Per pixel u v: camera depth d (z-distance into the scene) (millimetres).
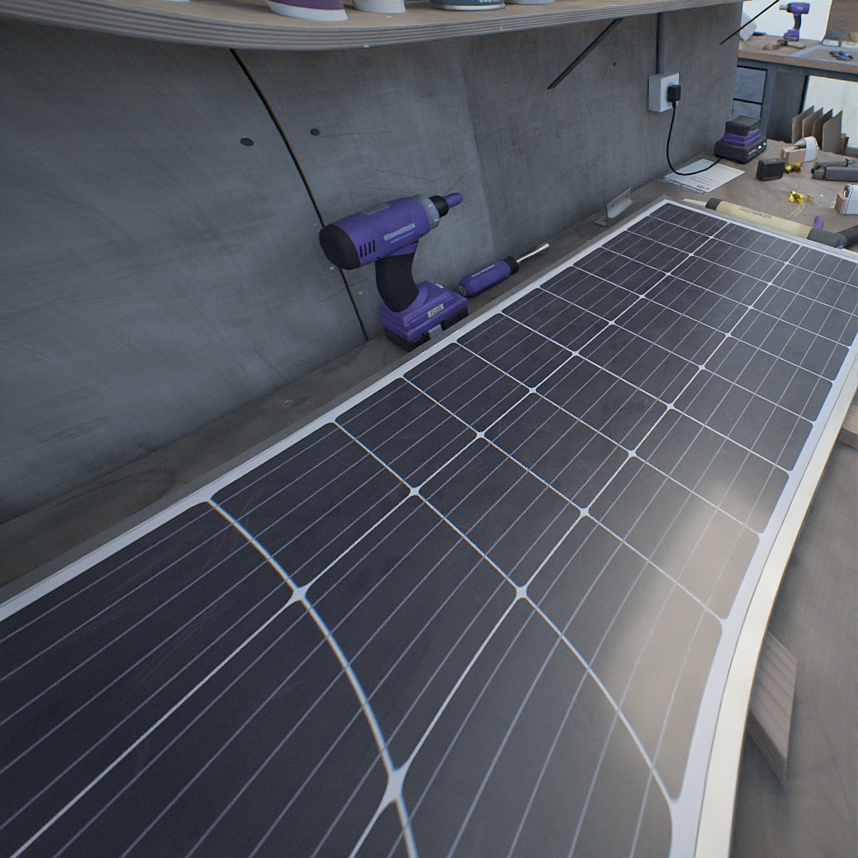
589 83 1040
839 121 3183
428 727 369
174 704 404
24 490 614
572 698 370
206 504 494
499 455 519
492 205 922
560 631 395
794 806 396
